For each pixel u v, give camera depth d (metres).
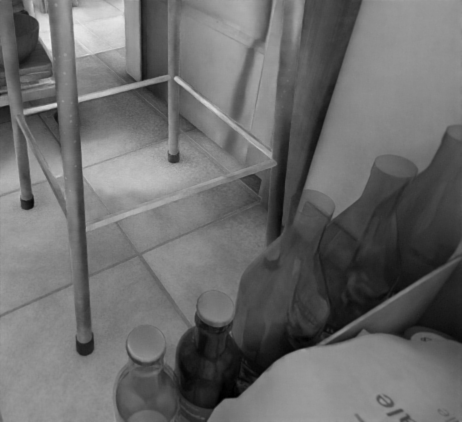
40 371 0.551
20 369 0.554
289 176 0.686
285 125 0.511
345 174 0.606
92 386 0.535
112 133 0.976
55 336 0.588
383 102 0.522
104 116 1.035
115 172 0.864
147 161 0.891
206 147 0.926
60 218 0.765
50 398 0.525
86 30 1.477
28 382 0.541
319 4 0.540
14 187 0.834
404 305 0.460
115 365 0.554
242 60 0.763
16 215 0.773
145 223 0.750
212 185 0.516
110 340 0.581
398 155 0.527
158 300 0.627
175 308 0.618
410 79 0.486
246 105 0.792
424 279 0.445
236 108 0.821
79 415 0.510
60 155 0.914
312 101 0.596
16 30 0.976
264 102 0.747
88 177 0.854
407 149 0.515
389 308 0.435
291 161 0.670
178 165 0.878
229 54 0.789
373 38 0.508
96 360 0.560
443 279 0.481
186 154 0.907
